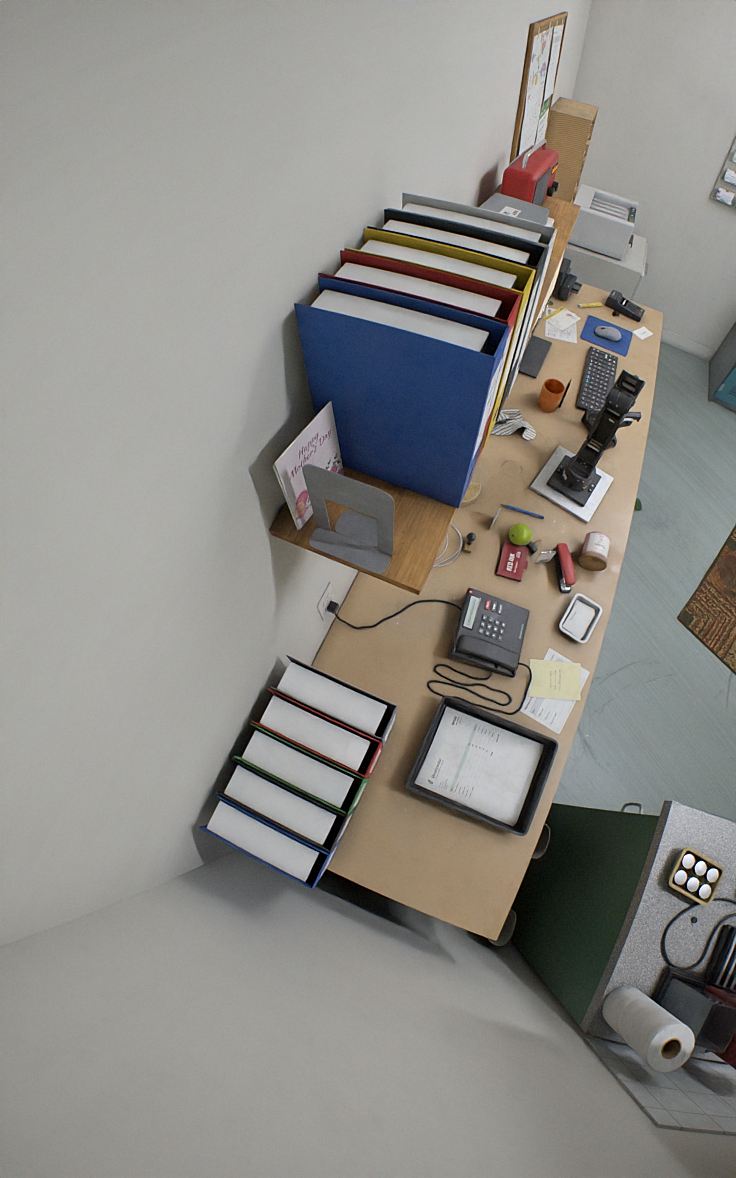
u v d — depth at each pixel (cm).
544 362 173.9
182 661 62.6
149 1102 29.7
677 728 188.3
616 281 218.3
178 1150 25.4
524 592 137.4
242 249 40.5
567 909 121.1
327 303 51.4
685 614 208.2
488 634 128.1
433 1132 39.1
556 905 129.0
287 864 82.9
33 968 39.8
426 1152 35.1
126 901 68.2
